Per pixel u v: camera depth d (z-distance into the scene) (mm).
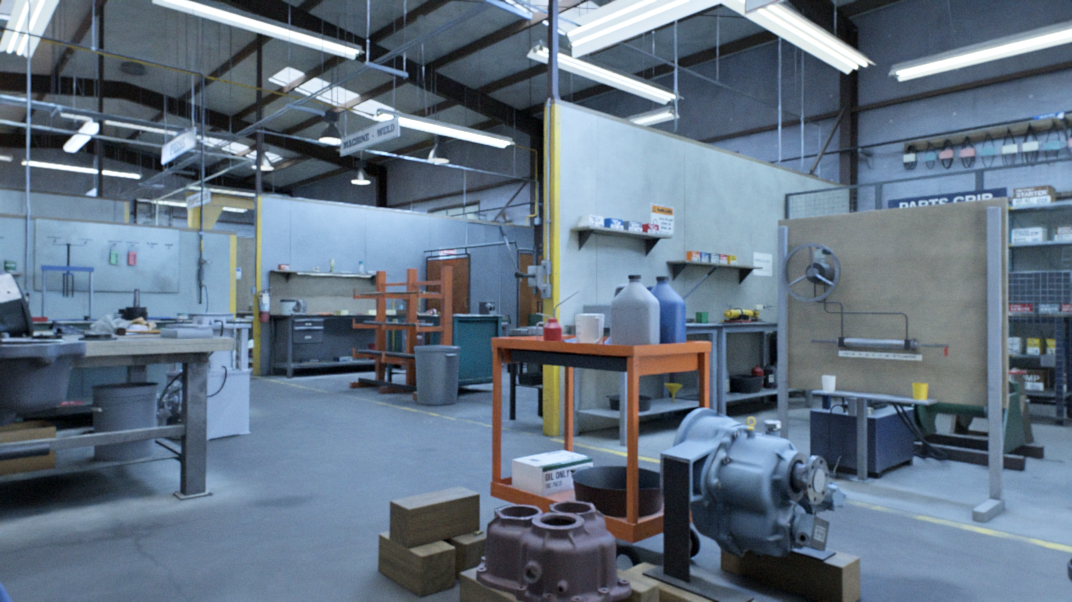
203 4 7702
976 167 7998
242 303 15437
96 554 2693
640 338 2448
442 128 10210
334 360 10112
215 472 4019
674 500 2106
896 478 3965
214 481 3813
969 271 3484
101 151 10037
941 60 6828
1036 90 7598
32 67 13010
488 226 12530
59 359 1319
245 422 5242
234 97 14543
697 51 10400
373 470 4077
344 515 3195
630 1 5390
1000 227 3375
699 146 6510
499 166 14512
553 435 5155
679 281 6274
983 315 3436
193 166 20519
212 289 6704
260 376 9587
